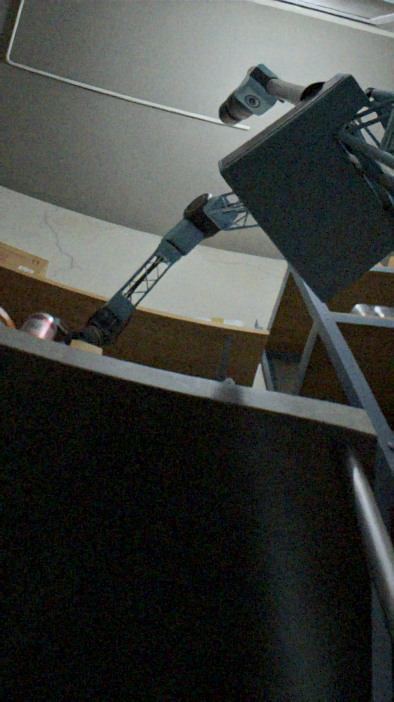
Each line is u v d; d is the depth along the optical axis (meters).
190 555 0.481
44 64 2.244
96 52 2.263
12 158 2.162
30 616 0.471
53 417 0.497
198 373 1.035
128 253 1.827
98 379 0.507
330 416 0.520
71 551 0.478
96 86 2.238
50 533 0.480
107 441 0.495
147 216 2.145
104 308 0.945
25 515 0.481
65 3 2.295
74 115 2.211
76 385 0.504
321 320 0.898
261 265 2.015
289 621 0.478
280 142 0.697
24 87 2.222
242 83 1.434
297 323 1.257
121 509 0.485
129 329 1.051
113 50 2.268
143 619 0.473
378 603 0.543
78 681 0.466
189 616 0.475
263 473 0.495
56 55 2.253
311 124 0.703
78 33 2.274
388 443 0.573
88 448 0.493
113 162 2.182
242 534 0.486
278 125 0.723
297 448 0.501
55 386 0.503
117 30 2.284
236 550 0.484
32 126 2.193
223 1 2.324
